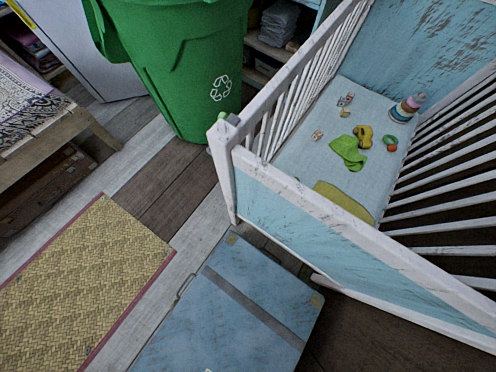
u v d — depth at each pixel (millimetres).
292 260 1062
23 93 759
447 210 568
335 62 944
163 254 1039
